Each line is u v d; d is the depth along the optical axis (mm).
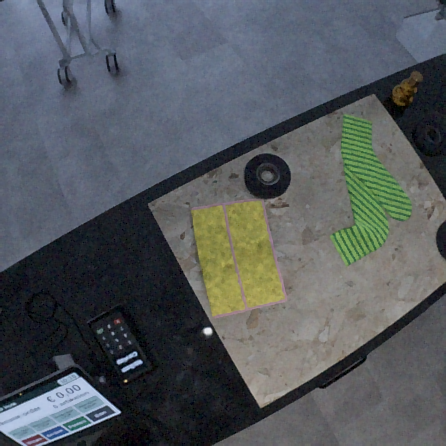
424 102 872
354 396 1621
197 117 1958
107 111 1970
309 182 811
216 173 814
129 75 2028
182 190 805
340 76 2038
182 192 803
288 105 1981
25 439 594
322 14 2166
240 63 2048
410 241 780
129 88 2006
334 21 2153
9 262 1767
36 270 762
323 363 719
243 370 717
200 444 679
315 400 1620
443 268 765
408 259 771
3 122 1966
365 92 872
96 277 760
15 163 1900
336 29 2135
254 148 830
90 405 604
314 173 816
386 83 882
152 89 2003
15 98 2006
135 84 2012
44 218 1824
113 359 695
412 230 786
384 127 848
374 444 1555
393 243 779
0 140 1937
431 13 1969
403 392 1618
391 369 1649
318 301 750
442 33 1731
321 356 723
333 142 835
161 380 712
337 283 759
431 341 1678
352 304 748
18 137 1939
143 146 1917
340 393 1626
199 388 709
